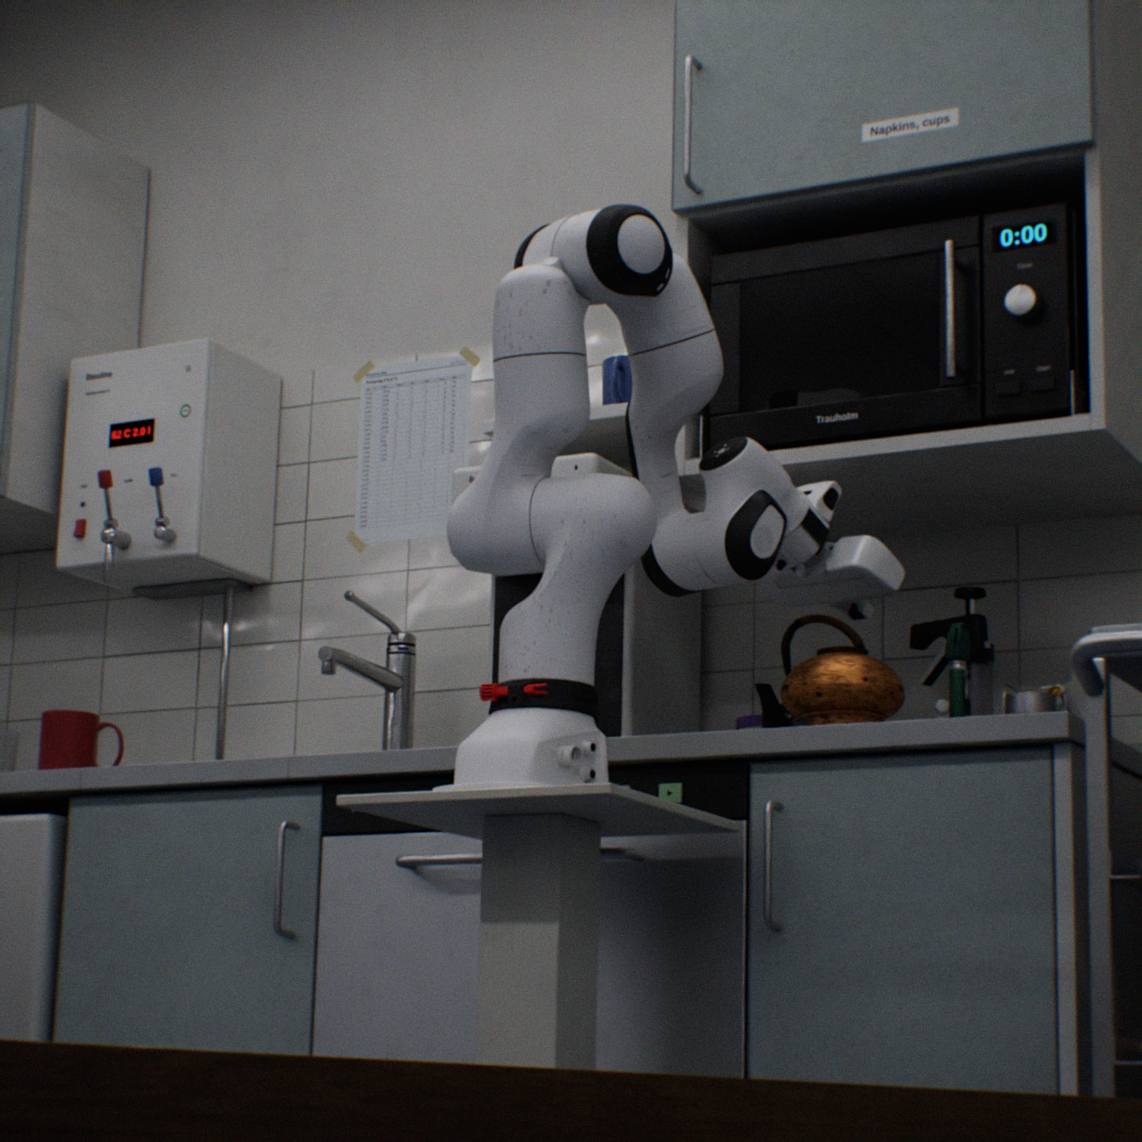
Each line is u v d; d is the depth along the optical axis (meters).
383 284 4.032
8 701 4.222
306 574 3.979
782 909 2.837
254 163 4.215
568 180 3.901
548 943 2.675
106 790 3.331
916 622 3.463
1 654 4.251
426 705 3.820
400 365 3.975
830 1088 0.725
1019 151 3.060
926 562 3.475
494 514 2.811
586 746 2.724
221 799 3.244
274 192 4.181
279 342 4.109
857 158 3.167
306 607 3.966
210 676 4.029
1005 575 3.415
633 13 3.908
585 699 2.754
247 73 4.264
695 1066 2.845
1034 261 3.057
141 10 4.412
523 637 2.763
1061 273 3.037
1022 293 3.032
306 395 4.054
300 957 3.135
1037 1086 2.655
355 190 4.099
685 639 3.532
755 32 3.278
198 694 4.033
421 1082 0.614
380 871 3.101
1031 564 3.400
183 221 4.263
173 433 3.893
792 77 3.237
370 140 4.106
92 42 4.453
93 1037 3.263
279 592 3.998
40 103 4.483
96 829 3.332
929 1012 2.729
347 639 3.915
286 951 3.147
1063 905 2.681
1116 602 3.332
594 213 2.843
